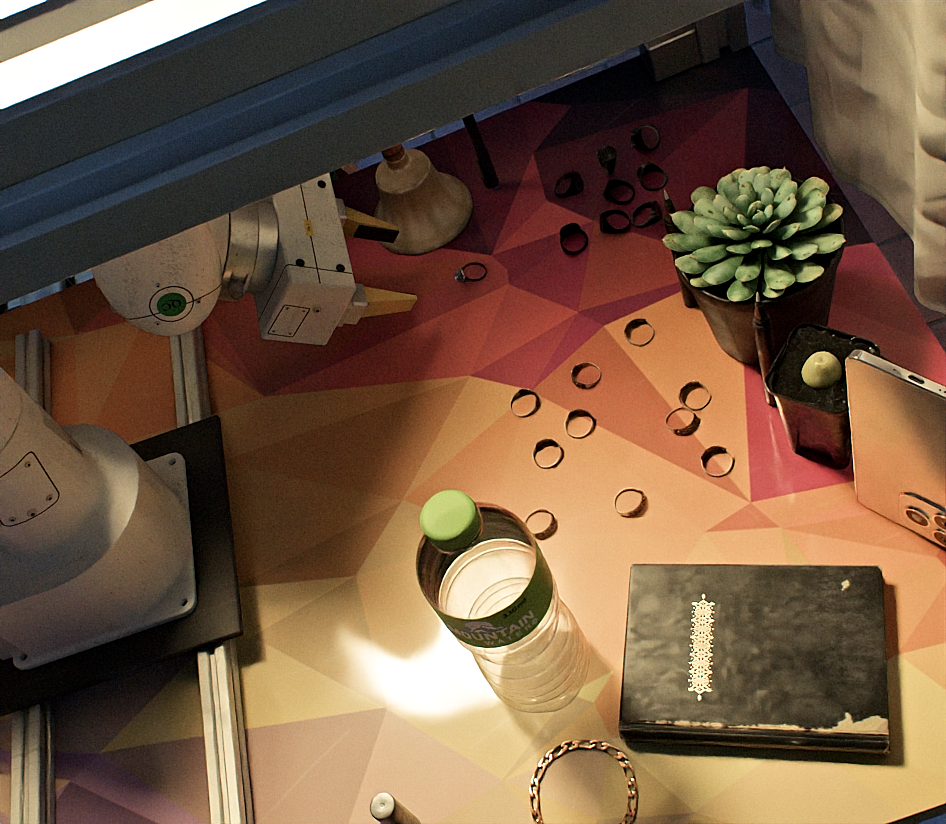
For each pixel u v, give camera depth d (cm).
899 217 89.7
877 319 86.7
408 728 80.0
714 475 83.5
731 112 100.3
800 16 96.9
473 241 100.4
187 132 24.5
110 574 81.9
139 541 82.9
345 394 95.6
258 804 80.0
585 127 103.7
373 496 90.0
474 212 102.0
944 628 74.4
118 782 83.4
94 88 22.2
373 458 91.8
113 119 22.8
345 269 88.3
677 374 88.6
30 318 109.1
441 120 24.7
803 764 72.4
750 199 80.8
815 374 76.0
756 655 75.0
